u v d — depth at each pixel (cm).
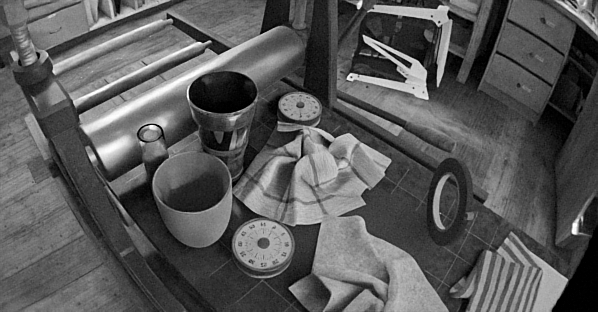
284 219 45.3
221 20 279.6
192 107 42.5
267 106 65.5
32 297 103.6
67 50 250.1
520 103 172.8
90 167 36.1
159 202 35.3
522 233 36.8
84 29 249.6
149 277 40.4
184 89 50.4
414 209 45.3
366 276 34.3
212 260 41.4
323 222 44.8
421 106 190.2
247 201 47.2
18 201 141.3
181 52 84.3
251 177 50.2
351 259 39.6
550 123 165.8
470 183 33.9
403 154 54.2
